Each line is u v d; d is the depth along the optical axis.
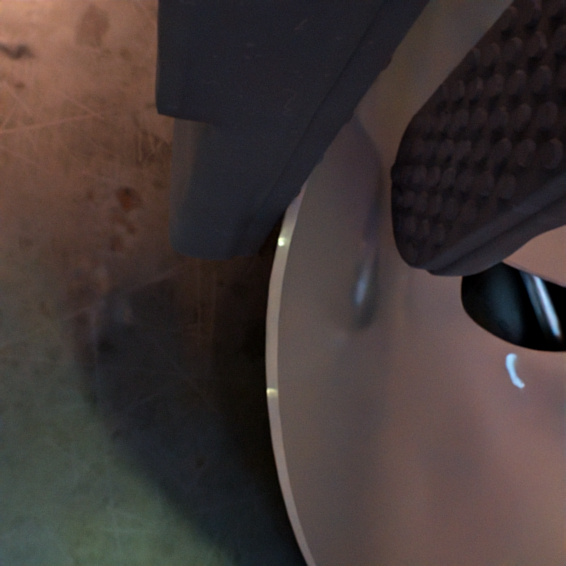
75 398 0.105
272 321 0.074
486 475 0.141
